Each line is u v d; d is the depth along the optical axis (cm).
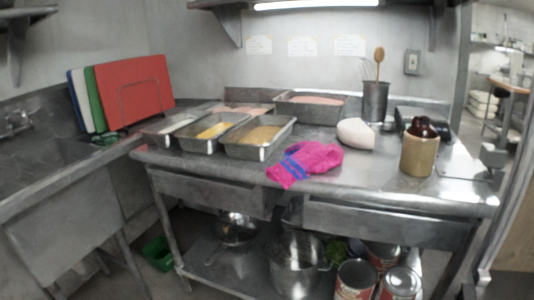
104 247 147.5
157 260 137.8
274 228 144.8
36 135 99.6
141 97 122.6
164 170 90.8
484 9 382.7
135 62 117.6
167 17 151.2
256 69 142.4
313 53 127.0
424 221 59.1
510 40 365.9
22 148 93.3
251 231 139.7
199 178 84.6
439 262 136.6
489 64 418.9
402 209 63.2
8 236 57.6
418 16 100.5
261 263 121.9
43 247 68.2
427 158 63.6
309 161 70.4
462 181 61.8
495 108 387.1
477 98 402.5
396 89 117.4
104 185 92.5
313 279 99.9
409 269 89.9
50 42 102.2
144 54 163.1
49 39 101.3
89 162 81.7
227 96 153.0
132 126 125.5
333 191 65.9
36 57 97.0
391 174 68.7
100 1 123.3
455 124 110.2
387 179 66.5
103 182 92.0
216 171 79.0
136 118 120.2
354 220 70.6
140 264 150.7
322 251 107.1
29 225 63.8
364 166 74.1
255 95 145.7
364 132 82.1
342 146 88.5
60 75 111.4
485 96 388.7
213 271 117.7
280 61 135.4
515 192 35.7
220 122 113.1
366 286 85.7
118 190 157.0
